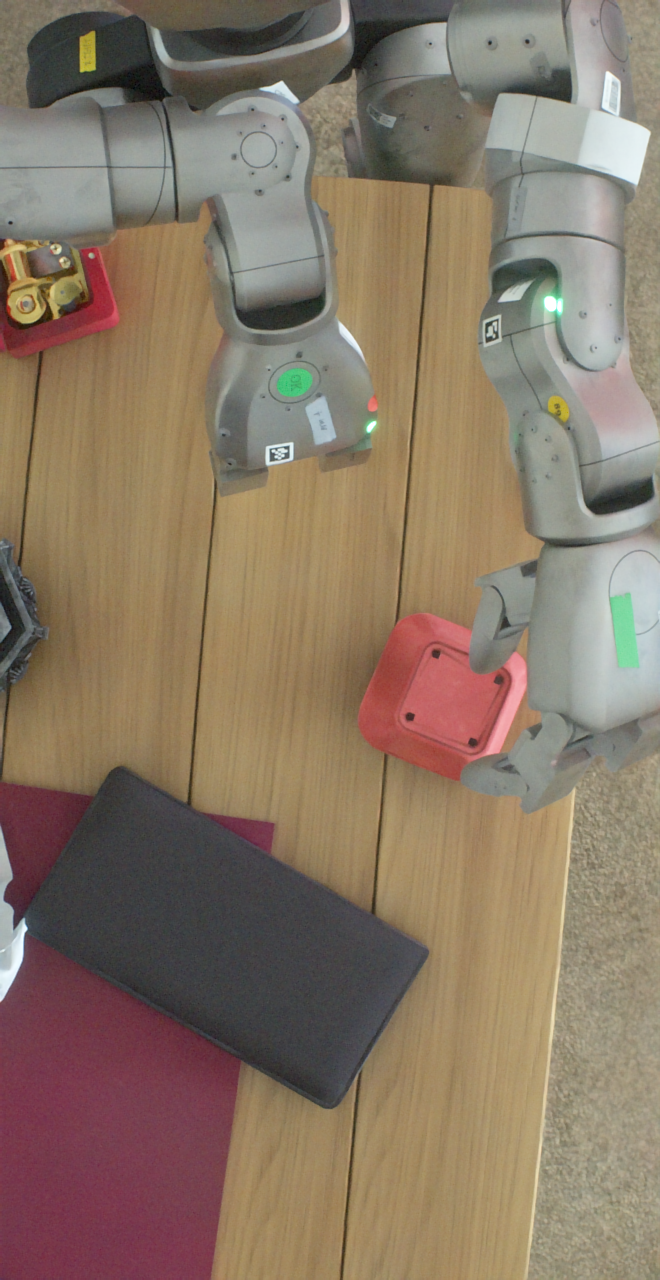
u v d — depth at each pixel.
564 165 0.676
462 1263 1.010
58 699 1.023
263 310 0.794
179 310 1.032
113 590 1.026
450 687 0.938
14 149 0.700
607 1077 1.747
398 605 1.031
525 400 0.700
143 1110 1.010
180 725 1.023
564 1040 1.749
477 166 1.209
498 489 1.028
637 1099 1.746
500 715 0.938
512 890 1.019
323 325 0.776
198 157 0.717
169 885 0.995
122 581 1.026
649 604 0.715
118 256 1.034
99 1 1.793
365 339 1.031
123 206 0.724
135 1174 1.008
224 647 1.024
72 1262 1.006
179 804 1.000
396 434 1.029
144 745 1.022
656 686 0.725
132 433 1.029
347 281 1.033
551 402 0.688
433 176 1.196
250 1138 1.013
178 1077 1.010
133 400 1.030
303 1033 0.992
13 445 1.029
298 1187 1.012
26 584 0.976
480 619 0.784
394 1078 1.014
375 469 1.028
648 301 1.779
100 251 1.034
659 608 0.720
